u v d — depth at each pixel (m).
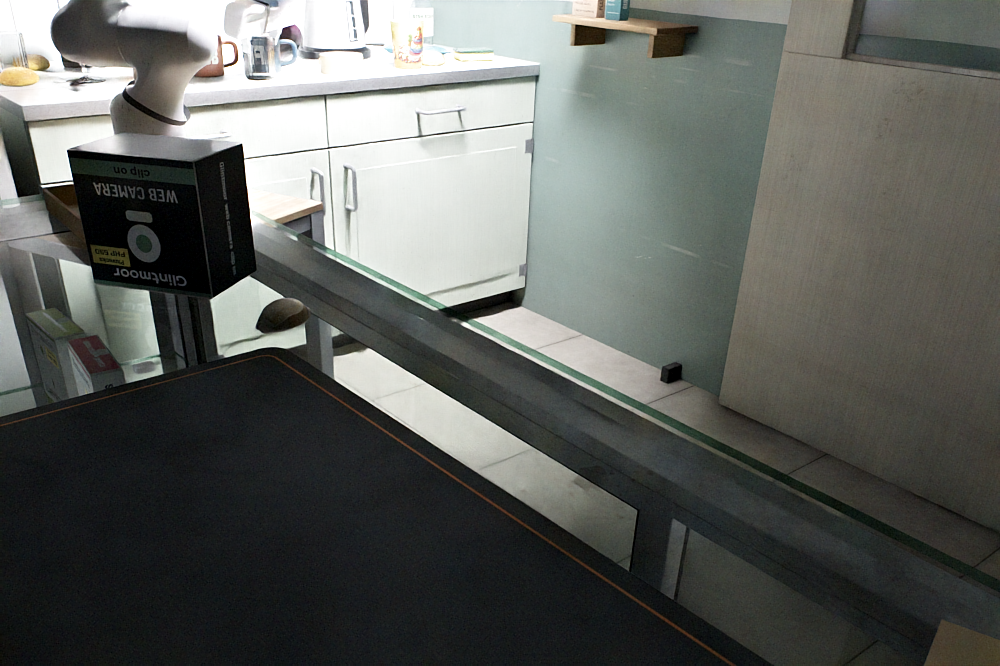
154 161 0.583
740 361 2.140
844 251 1.846
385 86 2.147
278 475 0.427
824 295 1.913
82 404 0.483
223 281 0.634
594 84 2.288
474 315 2.720
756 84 1.938
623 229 2.366
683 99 2.094
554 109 2.423
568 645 0.331
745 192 2.043
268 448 0.448
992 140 1.566
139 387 0.502
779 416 2.102
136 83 1.466
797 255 1.933
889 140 1.704
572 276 2.573
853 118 1.745
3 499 0.404
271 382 0.512
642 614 0.348
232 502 0.406
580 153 2.400
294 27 2.264
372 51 2.523
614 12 2.053
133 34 1.422
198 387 0.504
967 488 1.800
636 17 2.125
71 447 0.444
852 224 1.814
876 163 1.737
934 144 1.643
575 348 2.527
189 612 0.341
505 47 2.494
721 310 2.200
